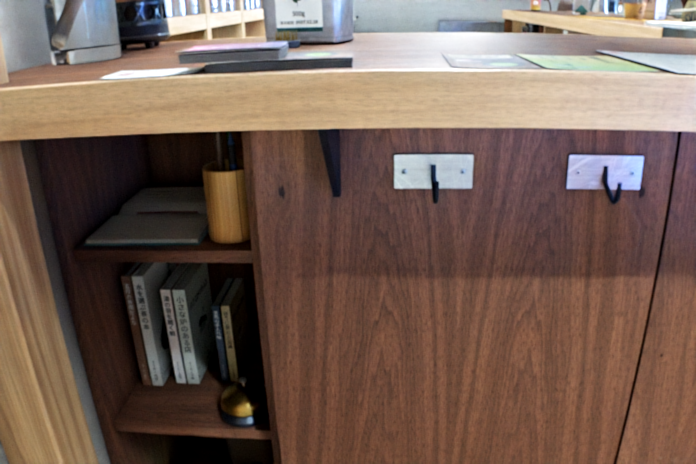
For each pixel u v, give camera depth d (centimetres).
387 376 78.7
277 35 73.6
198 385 101.9
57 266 80.5
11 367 61.3
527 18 279.7
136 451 101.1
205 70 53.6
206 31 136.8
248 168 73.7
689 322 72.8
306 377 79.6
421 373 78.2
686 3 165.2
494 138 65.8
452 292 73.4
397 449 83.4
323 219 70.9
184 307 96.6
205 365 106.0
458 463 83.7
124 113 50.6
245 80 48.9
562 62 53.5
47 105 50.7
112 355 93.2
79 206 83.0
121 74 54.0
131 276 94.8
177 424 92.2
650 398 77.6
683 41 90.6
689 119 47.4
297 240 72.1
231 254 79.6
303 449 84.5
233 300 100.1
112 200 93.7
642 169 65.8
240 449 119.1
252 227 76.6
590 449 81.5
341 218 70.7
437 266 72.2
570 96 47.5
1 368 61.5
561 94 47.5
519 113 48.4
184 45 91.7
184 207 94.1
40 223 76.2
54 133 51.6
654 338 74.0
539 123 48.6
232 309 99.4
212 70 51.3
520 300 73.2
